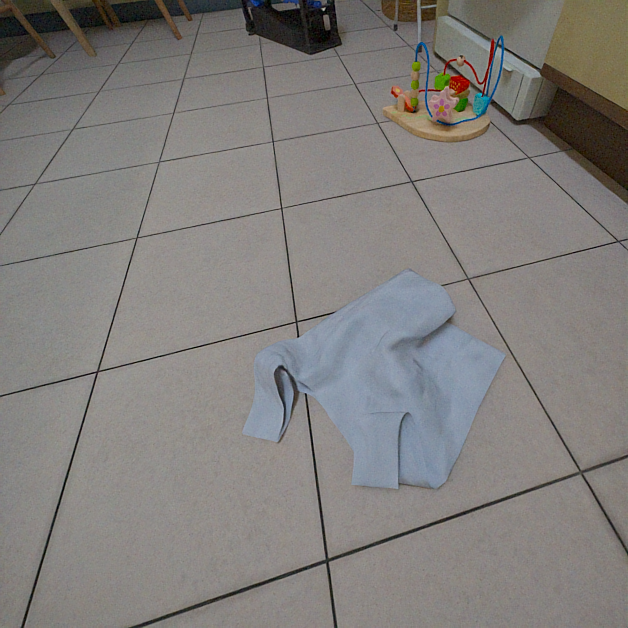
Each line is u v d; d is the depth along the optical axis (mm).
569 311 459
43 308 509
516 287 490
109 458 368
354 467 333
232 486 345
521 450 353
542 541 305
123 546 318
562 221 575
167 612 287
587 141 678
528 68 729
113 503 341
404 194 646
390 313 405
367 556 304
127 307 503
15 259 583
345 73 1064
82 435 386
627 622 270
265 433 370
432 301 421
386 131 809
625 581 285
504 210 601
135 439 380
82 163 783
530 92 725
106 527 328
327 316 474
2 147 855
